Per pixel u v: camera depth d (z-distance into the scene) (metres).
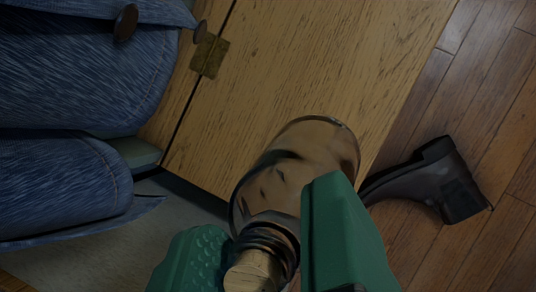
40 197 0.203
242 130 0.738
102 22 0.209
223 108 0.741
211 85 0.742
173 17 0.267
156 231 0.747
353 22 0.694
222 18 0.729
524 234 1.116
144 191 0.886
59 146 0.228
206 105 0.746
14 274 0.495
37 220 0.205
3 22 0.159
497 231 1.126
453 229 1.144
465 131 1.121
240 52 0.729
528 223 1.112
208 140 0.750
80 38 0.195
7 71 0.163
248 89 0.731
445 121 1.127
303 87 0.716
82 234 0.228
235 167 0.746
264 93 0.727
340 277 0.096
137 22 0.216
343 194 0.123
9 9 0.161
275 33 0.716
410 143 1.146
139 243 0.684
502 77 1.096
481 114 1.111
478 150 1.119
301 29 0.709
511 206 1.116
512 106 1.097
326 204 0.117
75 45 0.193
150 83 0.252
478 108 1.111
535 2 1.070
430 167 1.071
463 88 1.114
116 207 0.260
